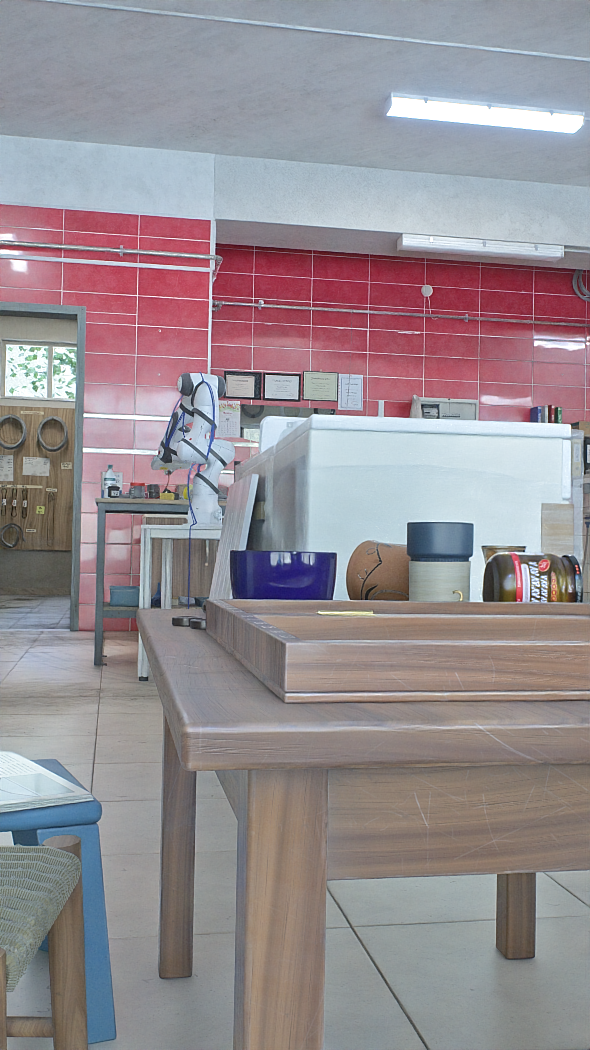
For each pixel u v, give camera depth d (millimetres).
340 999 1282
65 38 5475
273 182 7100
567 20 5195
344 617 798
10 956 673
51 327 11800
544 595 1162
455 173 7312
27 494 11692
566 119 6237
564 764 577
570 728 525
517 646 584
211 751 492
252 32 5374
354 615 801
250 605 1027
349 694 566
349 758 504
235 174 7054
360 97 6118
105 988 1164
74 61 5733
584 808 579
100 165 6891
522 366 8993
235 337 8545
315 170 7155
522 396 8987
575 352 9085
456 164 7143
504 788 570
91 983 1158
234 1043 563
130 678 4386
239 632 758
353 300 8733
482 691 581
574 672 590
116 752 2797
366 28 5311
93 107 6328
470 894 1685
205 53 5612
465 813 566
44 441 11738
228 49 5562
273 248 8618
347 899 1650
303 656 562
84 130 6680
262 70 5798
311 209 7144
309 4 5089
